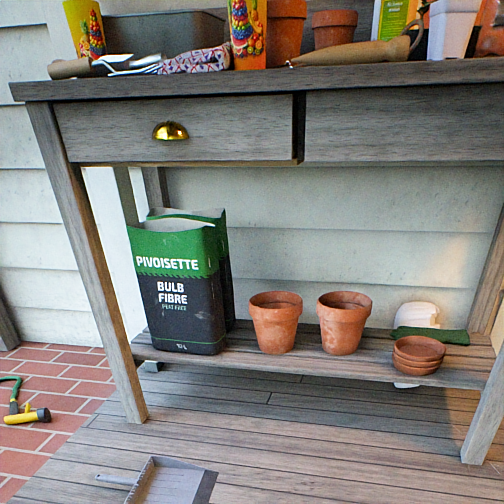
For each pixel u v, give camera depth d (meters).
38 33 1.247
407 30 0.761
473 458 1.253
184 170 1.403
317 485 1.222
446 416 1.463
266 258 1.525
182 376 1.729
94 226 1.086
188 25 0.935
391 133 0.804
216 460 1.320
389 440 1.371
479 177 1.238
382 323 1.585
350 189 1.328
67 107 0.893
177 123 0.864
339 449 1.343
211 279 1.174
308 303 1.604
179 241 1.103
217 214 1.291
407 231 1.375
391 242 1.404
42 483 1.262
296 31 0.847
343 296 1.306
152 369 1.758
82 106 0.885
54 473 1.295
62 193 1.006
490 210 1.278
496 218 1.287
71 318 1.904
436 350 1.223
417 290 1.489
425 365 1.165
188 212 1.300
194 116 0.853
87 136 0.921
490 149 0.787
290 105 0.807
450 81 0.715
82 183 1.021
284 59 0.872
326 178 1.325
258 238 1.491
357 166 1.289
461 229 1.324
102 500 1.201
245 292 1.634
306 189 1.355
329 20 0.939
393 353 1.222
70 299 1.828
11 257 1.755
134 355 1.359
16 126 1.425
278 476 1.255
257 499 1.186
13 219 1.638
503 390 1.087
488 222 1.297
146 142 0.903
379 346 1.346
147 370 1.767
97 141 0.923
